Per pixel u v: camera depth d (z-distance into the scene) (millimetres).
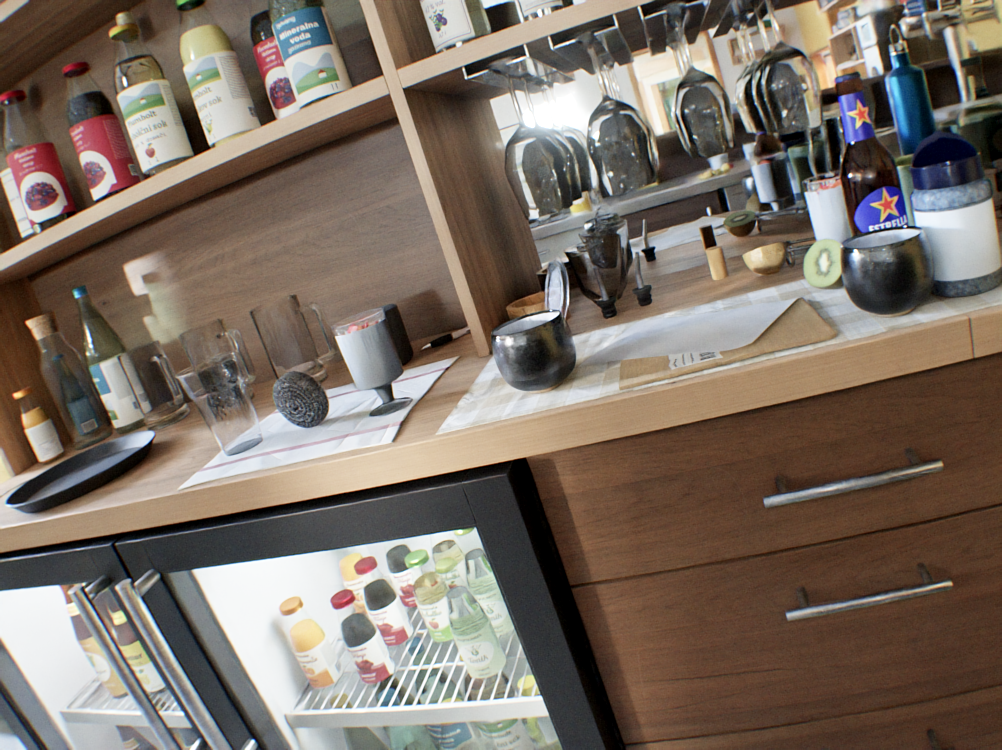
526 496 731
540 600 732
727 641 745
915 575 676
